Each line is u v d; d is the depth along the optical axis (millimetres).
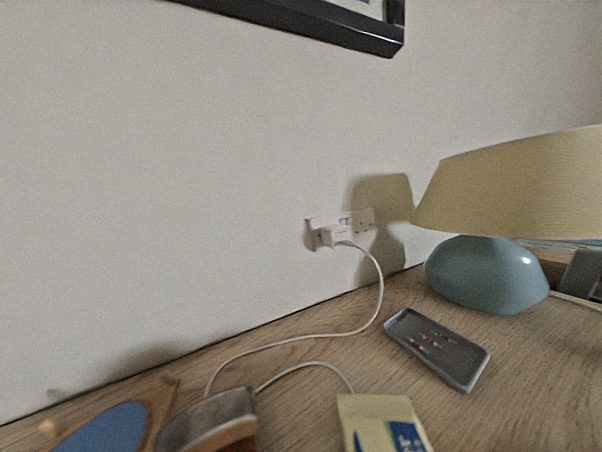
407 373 164
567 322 197
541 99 413
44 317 157
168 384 172
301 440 127
